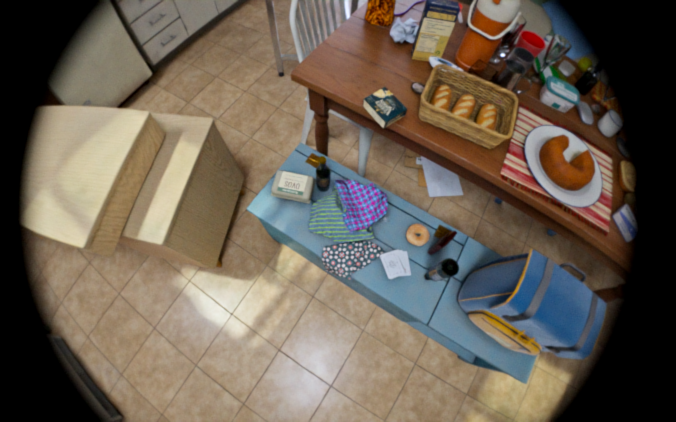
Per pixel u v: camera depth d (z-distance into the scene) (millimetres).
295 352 1271
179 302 1348
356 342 1293
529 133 803
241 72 1970
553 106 875
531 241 1491
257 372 1233
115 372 1200
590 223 713
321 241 1008
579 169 707
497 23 742
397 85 896
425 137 815
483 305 759
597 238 695
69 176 779
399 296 935
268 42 2105
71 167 792
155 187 918
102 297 1342
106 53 1467
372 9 974
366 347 1283
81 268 1398
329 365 1251
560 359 1239
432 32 839
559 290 601
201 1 1903
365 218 997
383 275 962
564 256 1455
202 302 1351
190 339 1282
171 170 944
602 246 699
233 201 1375
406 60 946
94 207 738
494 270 771
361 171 1583
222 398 1184
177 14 1800
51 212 730
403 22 1038
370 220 995
